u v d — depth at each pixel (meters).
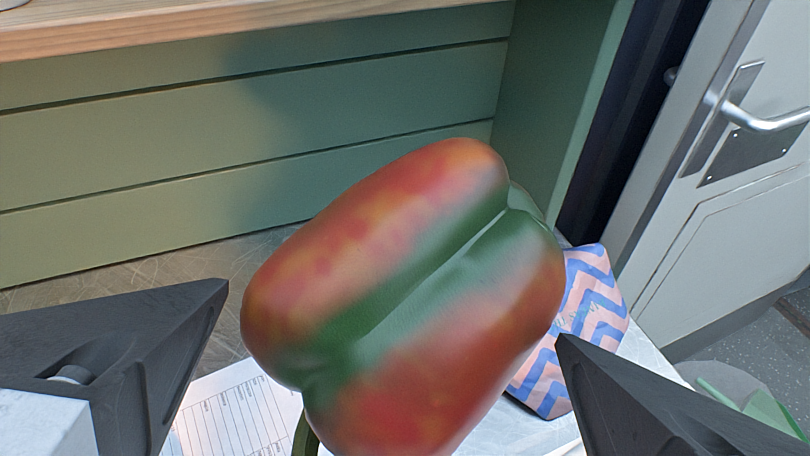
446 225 0.109
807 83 0.608
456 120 0.555
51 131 0.407
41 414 0.057
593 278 0.432
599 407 0.108
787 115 0.536
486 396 0.112
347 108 0.494
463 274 0.109
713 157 0.632
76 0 0.246
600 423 0.108
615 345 0.432
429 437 0.107
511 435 0.399
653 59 0.665
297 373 0.116
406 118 0.528
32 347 0.072
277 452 0.385
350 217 0.114
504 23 0.488
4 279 0.492
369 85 0.484
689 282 0.939
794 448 0.087
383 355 0.106
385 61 0.472
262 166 0.507
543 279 0.111
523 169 0.538
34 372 0.066
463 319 0.105
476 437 0.397
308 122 0.489
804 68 0.579
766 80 0.558
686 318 1.119
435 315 0.106
